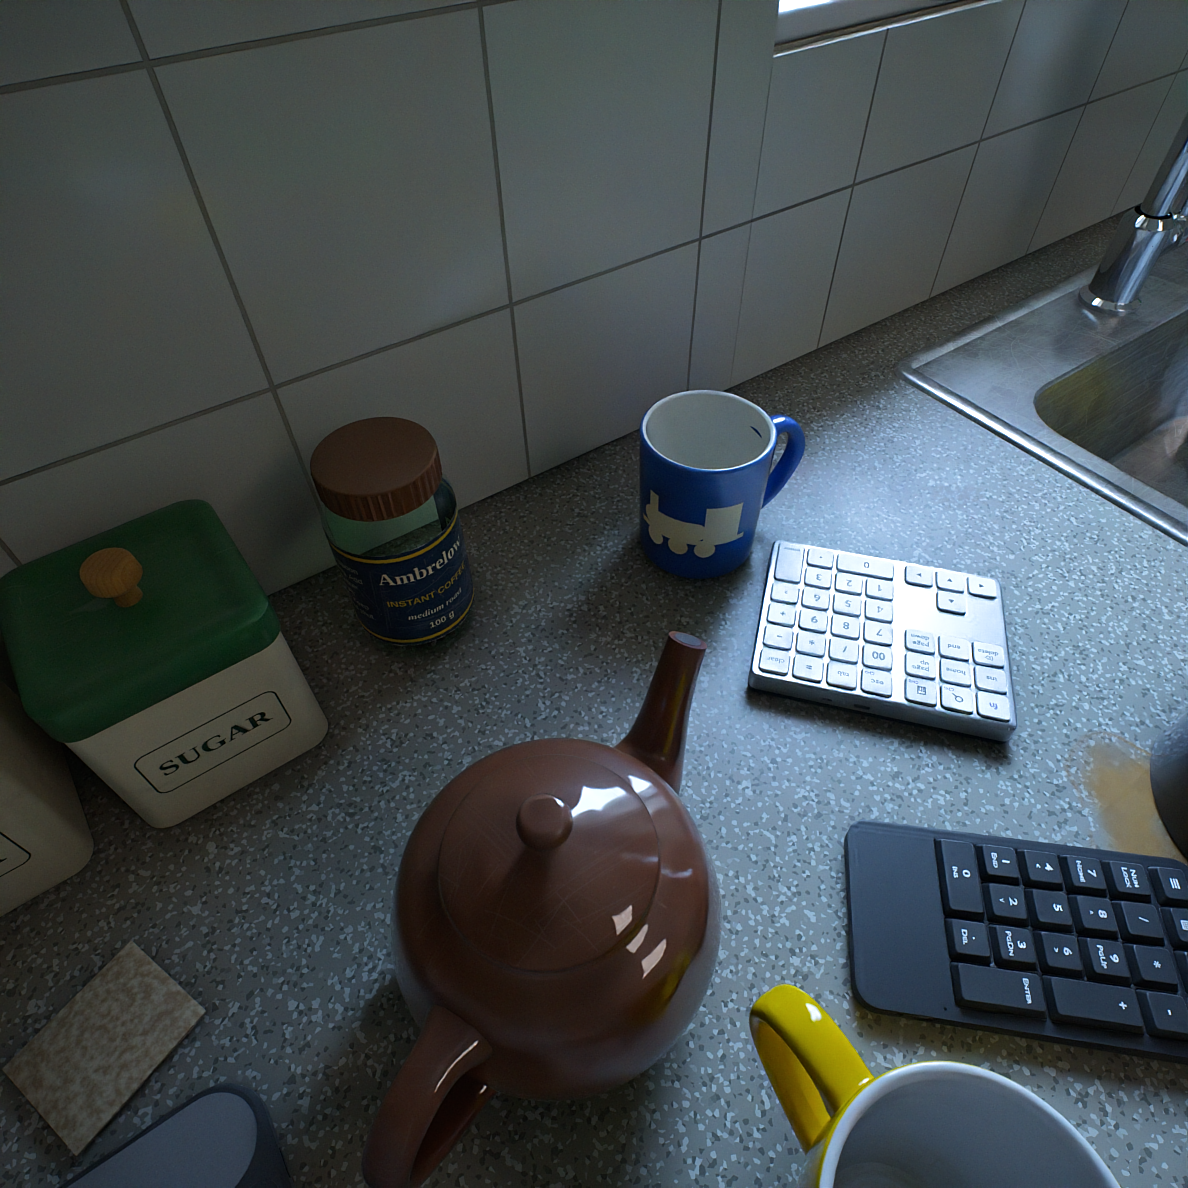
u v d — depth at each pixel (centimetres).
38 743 39.6
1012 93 62.6
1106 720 43.6
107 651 34.0
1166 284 75.3
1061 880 36.1
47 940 36.5
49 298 33.6
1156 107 76.8
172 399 39.2
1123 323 70.7
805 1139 28.1
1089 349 68.0
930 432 61.0
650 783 30.9
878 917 35.8
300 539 49.2
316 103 34.9
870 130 56.0
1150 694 44.7
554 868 26.4
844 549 52.7
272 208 36.5
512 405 52.5
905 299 72.1
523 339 49.6
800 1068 28.5
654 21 41.6
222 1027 34.0
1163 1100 31.7
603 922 25.9
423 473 38.6
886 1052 33.0
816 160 54.7
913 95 56.3
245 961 35.8
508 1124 31.5
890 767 41.8
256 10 31.6
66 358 35.4
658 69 43.4
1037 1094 31.9
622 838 27.5
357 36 34.2
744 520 47.6
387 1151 24.1
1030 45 60.3
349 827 40.0
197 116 32.6
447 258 43.1
